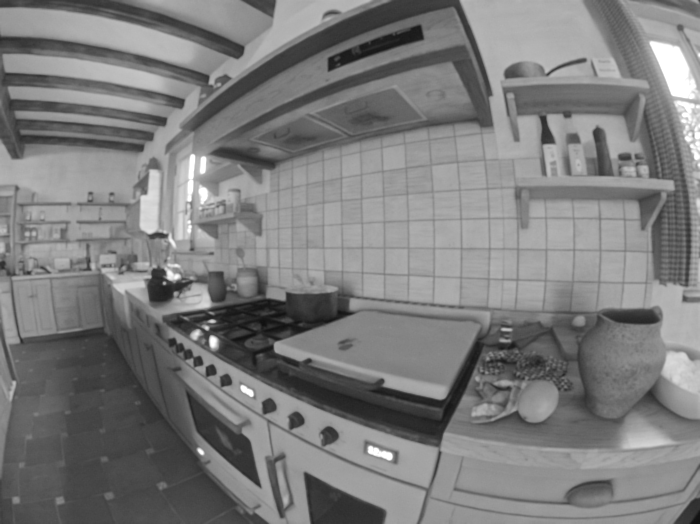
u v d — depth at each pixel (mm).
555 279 720
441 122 909
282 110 770
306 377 605
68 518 356
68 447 802
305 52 638
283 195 1432
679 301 400
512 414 341
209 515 760
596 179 471
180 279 1652
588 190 530
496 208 837
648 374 182
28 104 1190
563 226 697
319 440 515
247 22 1425
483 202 863
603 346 263
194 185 2300
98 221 3045
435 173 960
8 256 1864
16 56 603
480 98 635
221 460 851
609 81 385
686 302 376
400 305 1000
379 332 737
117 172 3384
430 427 407
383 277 1111
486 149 837
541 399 292
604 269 608
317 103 799
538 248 755
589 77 424
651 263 486
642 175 430
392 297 1090
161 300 1213
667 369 214
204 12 1217
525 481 271
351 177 1178
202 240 2220
